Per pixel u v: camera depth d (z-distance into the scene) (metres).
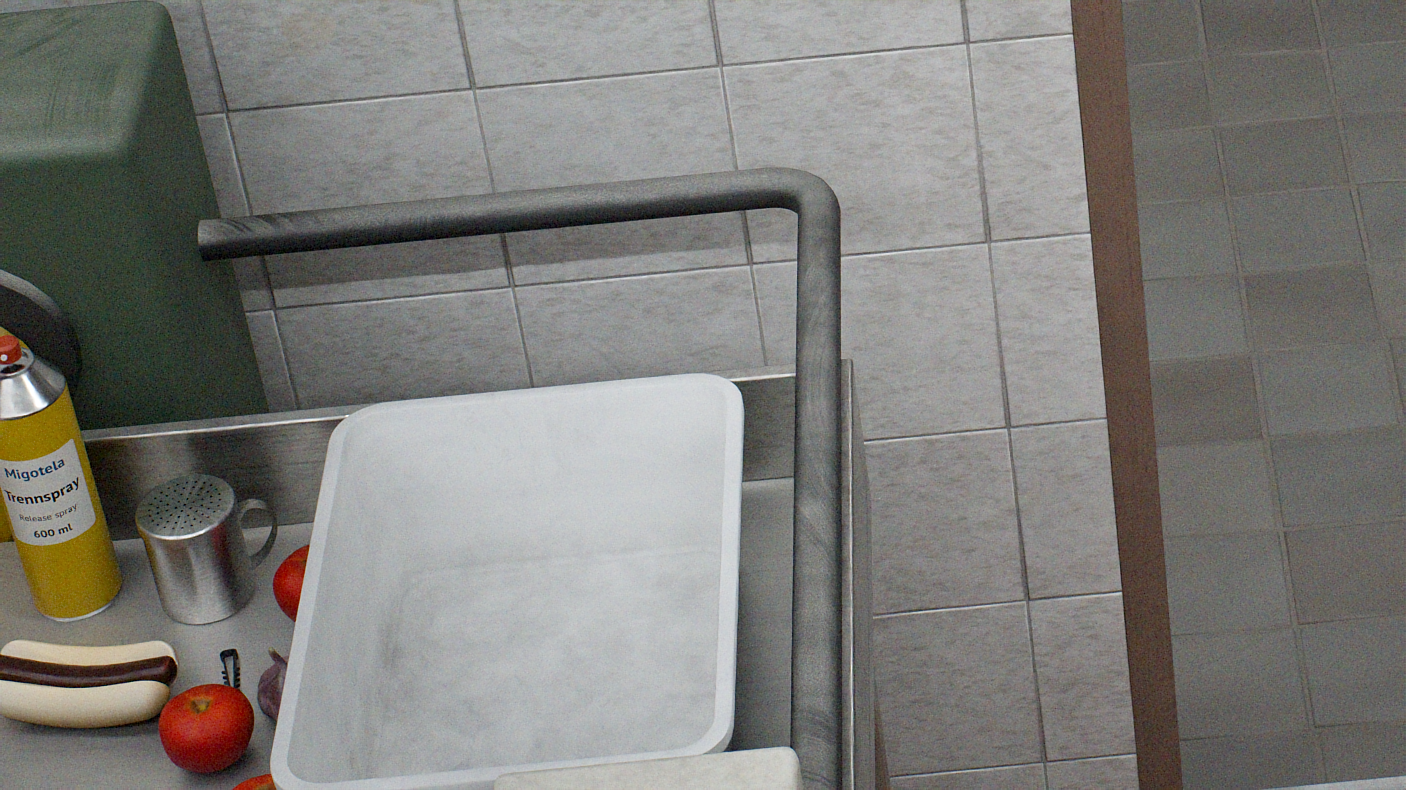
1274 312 4.273
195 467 2.717
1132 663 3.324
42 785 2.534
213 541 2.632
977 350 3.120
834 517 2.509
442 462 2.645
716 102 2.966
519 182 2.996
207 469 2.719
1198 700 3.732
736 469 2.538
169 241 2.754
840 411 2.622
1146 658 3.322
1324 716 3.700
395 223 2.847
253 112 2.943
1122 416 3.167
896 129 2.991
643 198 2.850
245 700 2.526
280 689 2.545
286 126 2.952
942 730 3.357
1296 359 4.196
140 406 2.789
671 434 2.645
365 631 2.568
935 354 3.119
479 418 2.629
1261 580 3.880
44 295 2.724
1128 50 4.769
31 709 2.557
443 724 2.553
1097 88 2.979
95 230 2.698
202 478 2.671
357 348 3.077
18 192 2.676
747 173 2.858
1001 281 3.081
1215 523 3.963
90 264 2.715
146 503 2.651
